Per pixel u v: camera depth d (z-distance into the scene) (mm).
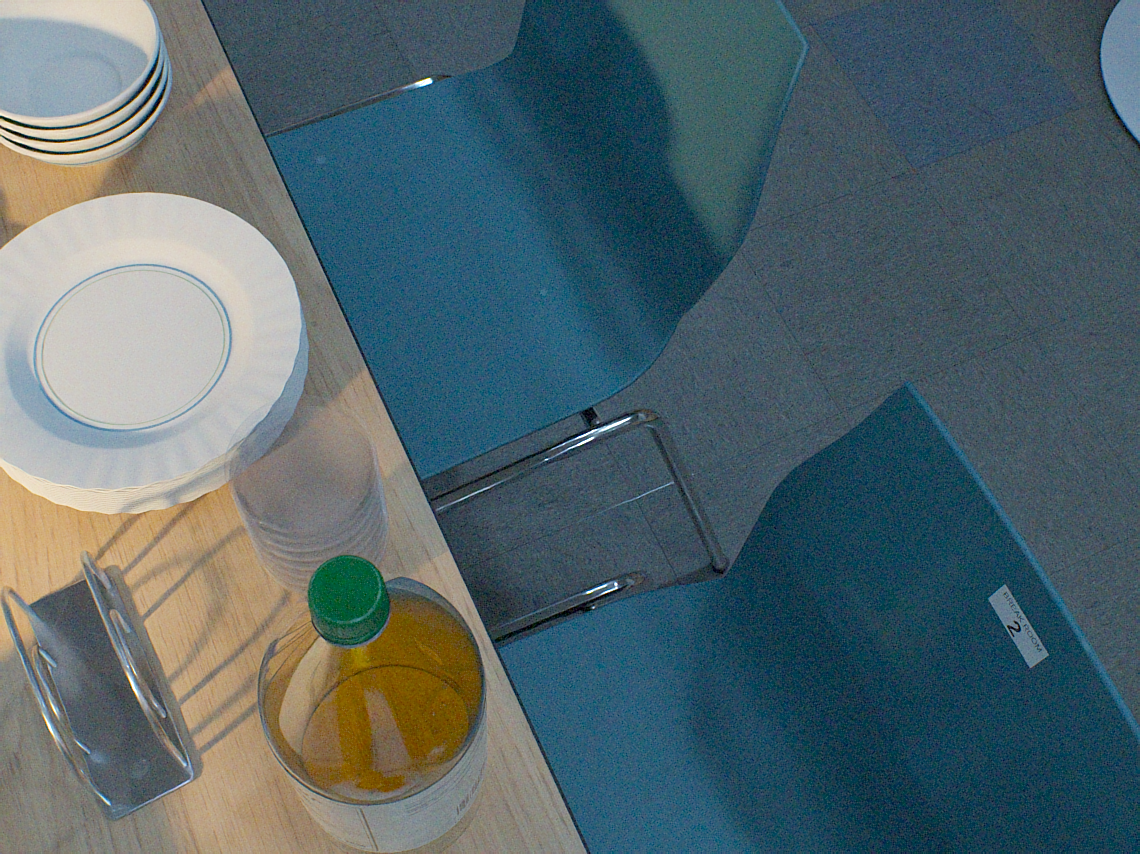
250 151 1021
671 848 1085
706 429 1768
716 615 1148
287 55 2027
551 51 1350
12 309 894
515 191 1373
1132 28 2118
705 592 1155
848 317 1860
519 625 1173
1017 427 1793
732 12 1089
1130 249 1938
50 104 980
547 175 1372
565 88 1349
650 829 1090
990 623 876
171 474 837
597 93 1305
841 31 2106
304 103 1986
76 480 832
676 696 1137
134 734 811
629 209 1305
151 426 869
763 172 1102
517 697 837
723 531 1702
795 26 1022
